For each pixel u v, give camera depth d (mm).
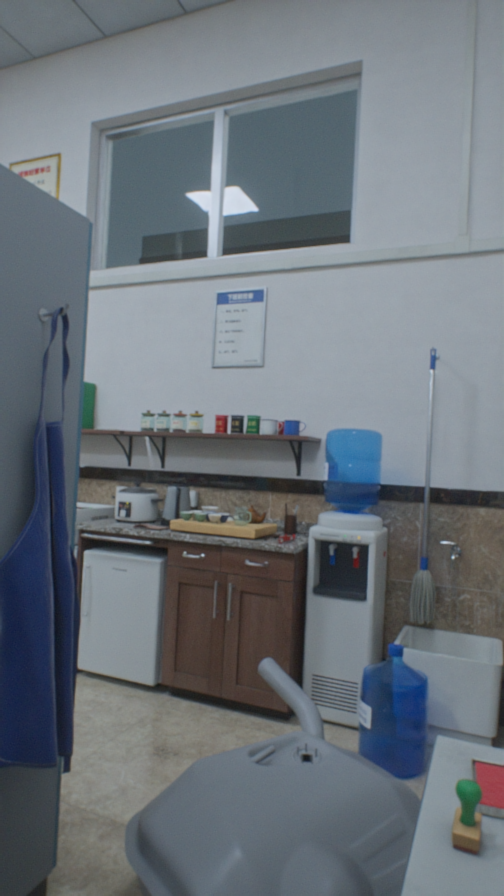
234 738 2431
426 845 563
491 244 2779
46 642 1313
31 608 1314
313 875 1214
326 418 3093
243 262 3325
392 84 3029
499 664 2328
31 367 1390
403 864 1361
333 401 3082
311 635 2644
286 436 2923
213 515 2820
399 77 3016
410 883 510
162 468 3480
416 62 2984
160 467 3486
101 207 3867
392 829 1417
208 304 3404
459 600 2776
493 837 581
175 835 1308
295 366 3174
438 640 2772
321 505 3063
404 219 2975
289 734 1691
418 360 2917
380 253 2988
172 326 3494
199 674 2747
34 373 1400
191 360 3433
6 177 1300
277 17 3306
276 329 3228
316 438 3010
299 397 3158
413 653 2447
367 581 2662
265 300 3247
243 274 3322
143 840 1352
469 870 531
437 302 2893
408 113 2989
